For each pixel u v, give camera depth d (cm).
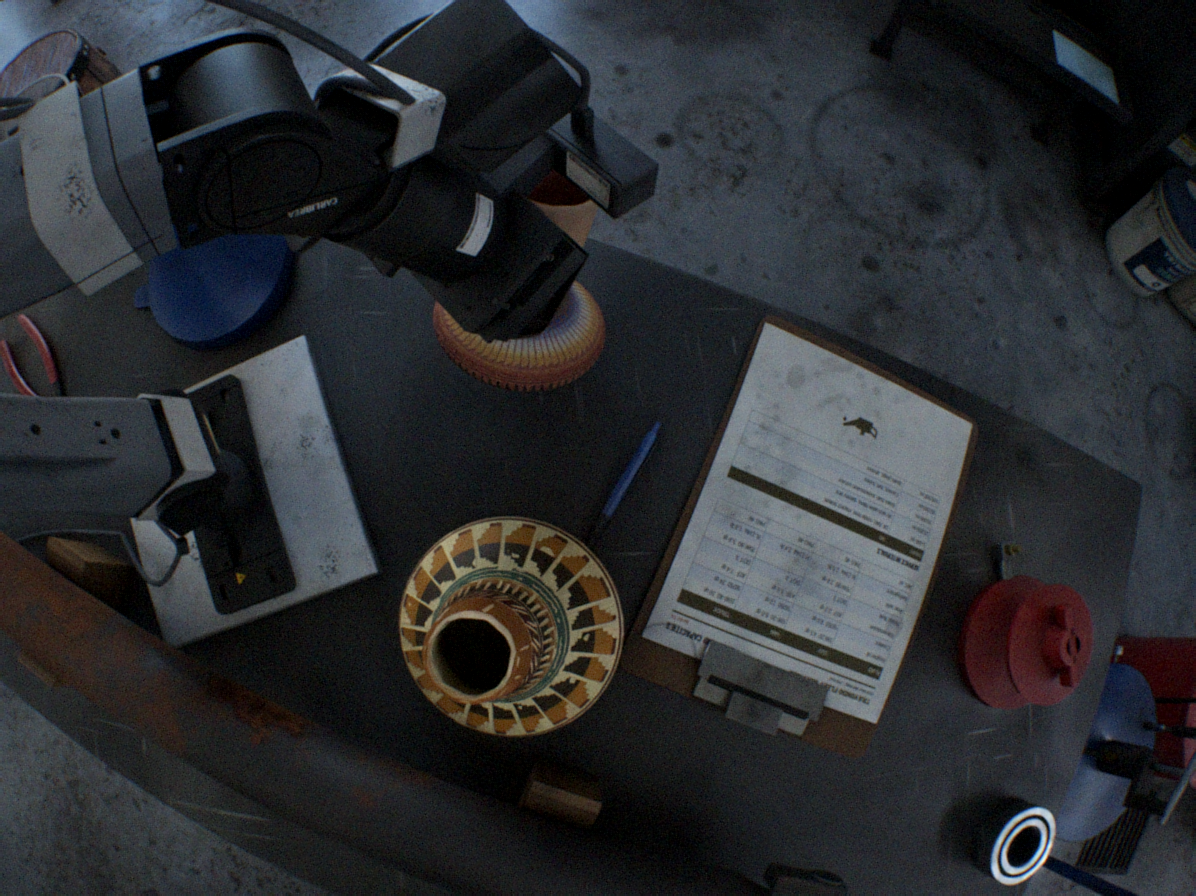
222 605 50.3
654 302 58.2
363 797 39.6
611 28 169.9
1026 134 167.8
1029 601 46.8
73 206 16.4
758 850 49.8
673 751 51.4
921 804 50.3
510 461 55.6
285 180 21.2
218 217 20.8
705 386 56.8
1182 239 125.8
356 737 51.3
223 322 54.5
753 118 164.3
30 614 40.8
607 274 58.6
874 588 53.4
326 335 57.4
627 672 52.6
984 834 47.9
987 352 153.2
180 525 42.9
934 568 53.8
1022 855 46.6
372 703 51.9
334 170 22.2
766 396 56.2
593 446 55.8
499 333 37.9
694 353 57.4
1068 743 50.9
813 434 55.7
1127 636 133.7
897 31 159.0
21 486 27.0
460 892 39.3
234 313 54.5
